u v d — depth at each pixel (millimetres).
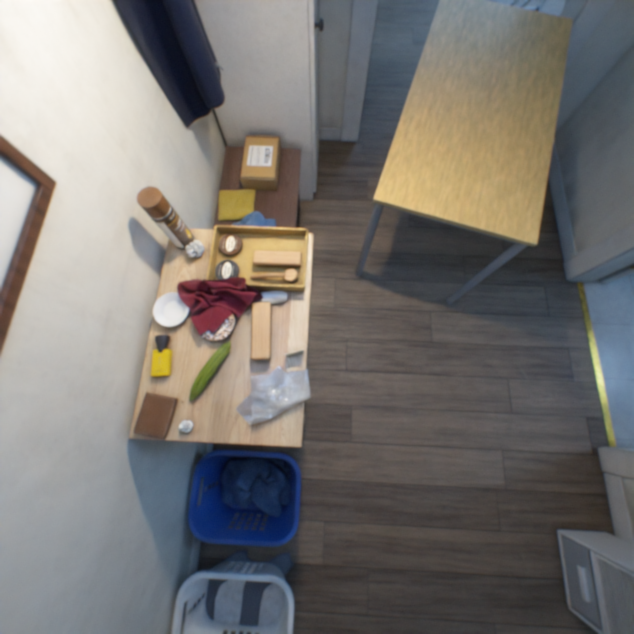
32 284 584
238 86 1296
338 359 1725
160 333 951
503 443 1601
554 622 1396
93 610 788
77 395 705
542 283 1839
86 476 743
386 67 2316
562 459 1579
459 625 1396
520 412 1642
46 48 592
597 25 1437
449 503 1528
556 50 1370
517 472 1564
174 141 1094
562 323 1772
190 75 1030
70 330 677
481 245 1910
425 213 1151
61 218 642
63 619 693
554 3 2491
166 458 1136
